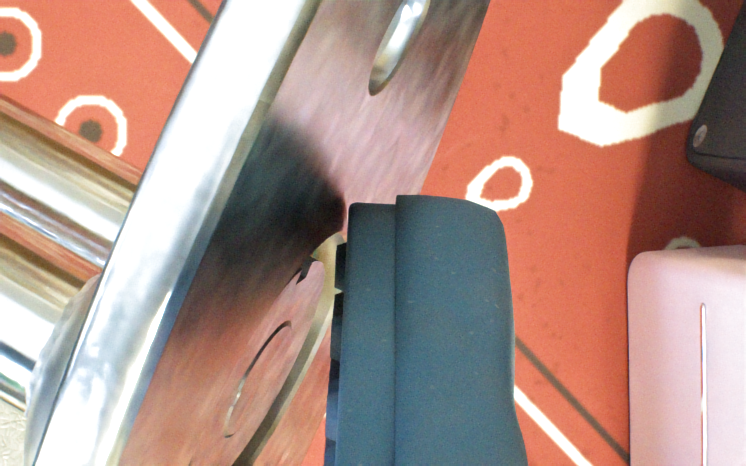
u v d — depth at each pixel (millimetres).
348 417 95
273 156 96
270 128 92
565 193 262
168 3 243
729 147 251
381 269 109
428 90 128
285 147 97
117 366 94
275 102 91
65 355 107
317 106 99
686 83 266
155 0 243
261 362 122
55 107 240
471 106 257
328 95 101
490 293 108
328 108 102
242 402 123
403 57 115
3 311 112
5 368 112
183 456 111
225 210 92
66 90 241
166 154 91
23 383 112
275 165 97
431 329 103
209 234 92
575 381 266
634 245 266
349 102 106
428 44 120
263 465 140
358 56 103
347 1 94
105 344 94
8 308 112
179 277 92
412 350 101
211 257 94
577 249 264
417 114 128
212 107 90
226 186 91
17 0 238
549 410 265
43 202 133
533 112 260
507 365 103
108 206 133
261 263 105
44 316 112
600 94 263
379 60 114
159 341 93
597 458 268
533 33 259
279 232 106
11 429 243
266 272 108
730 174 252
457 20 125
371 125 115
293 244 111
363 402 97
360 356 101
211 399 111
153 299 92
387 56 115
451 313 104
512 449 94
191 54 245
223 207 91
